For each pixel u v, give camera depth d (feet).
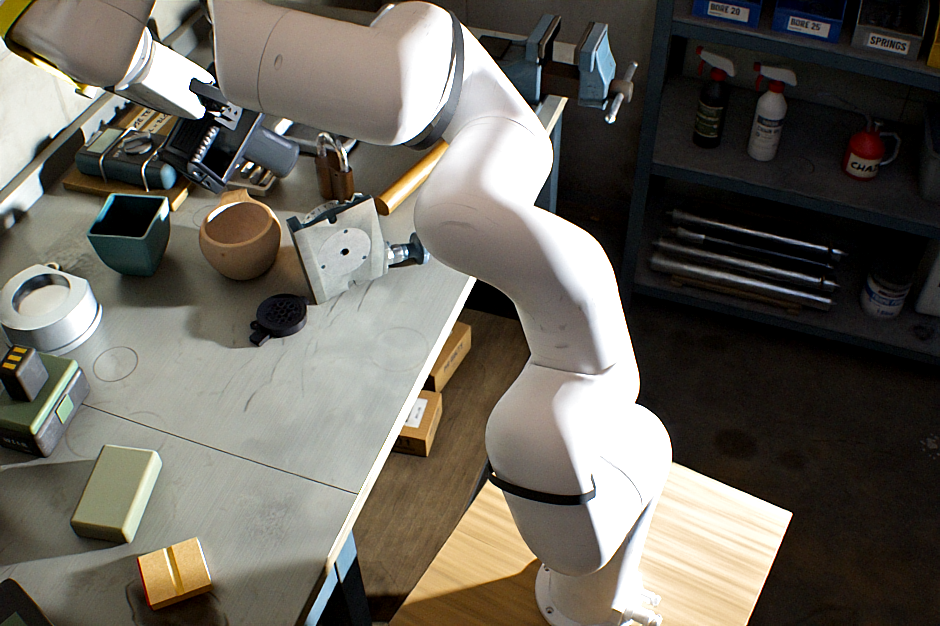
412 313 3.903
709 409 7.282
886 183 6.656
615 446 2.737
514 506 2.626
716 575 3.563
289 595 3.010
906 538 6.427
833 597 6.125
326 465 3.373
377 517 5.758
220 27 2.206
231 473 3.346
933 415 7.206
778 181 6.650
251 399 3.586
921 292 7.315
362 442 3.445
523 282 2.295
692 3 6.104
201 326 3.856
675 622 3.428
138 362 3.717
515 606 3.485
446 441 6.163
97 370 3.686
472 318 6.938
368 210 3.732
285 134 4.768
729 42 5.944
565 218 8.881
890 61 5.639
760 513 3.756
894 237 8.050
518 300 2.397
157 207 4.032
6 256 4.177
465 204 2.201
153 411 3.542
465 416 6.307
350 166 4.608
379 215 4.343
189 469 3.356
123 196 4.011
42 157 4.474
